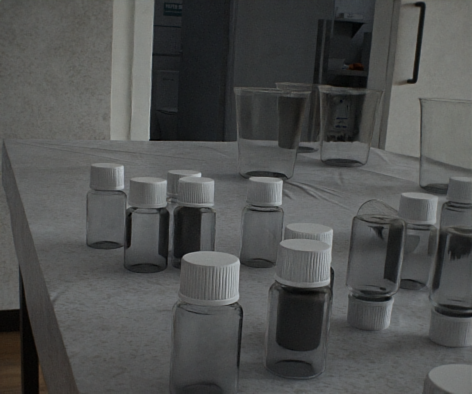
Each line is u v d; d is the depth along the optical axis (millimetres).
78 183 1002
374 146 3269
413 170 1306
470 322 472
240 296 559
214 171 1172
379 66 3208
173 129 6485
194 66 5663
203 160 1276
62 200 882
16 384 1942
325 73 5273
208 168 1200
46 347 574
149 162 1233
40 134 2123
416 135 3220
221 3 5067
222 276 364
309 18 5129
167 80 6744
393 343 479
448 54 3166
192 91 5730
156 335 472
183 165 1219
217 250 690
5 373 2004
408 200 585
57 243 683
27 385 1219
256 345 464
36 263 663
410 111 3179
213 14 5225
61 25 2062
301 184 1072
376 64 3231
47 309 565
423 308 552
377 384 415
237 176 1134
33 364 1213
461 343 475
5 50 2032
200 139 5589
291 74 5195
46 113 2113
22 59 2053
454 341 474
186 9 5802
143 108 2857
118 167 660
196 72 5623
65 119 2134
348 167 1289
